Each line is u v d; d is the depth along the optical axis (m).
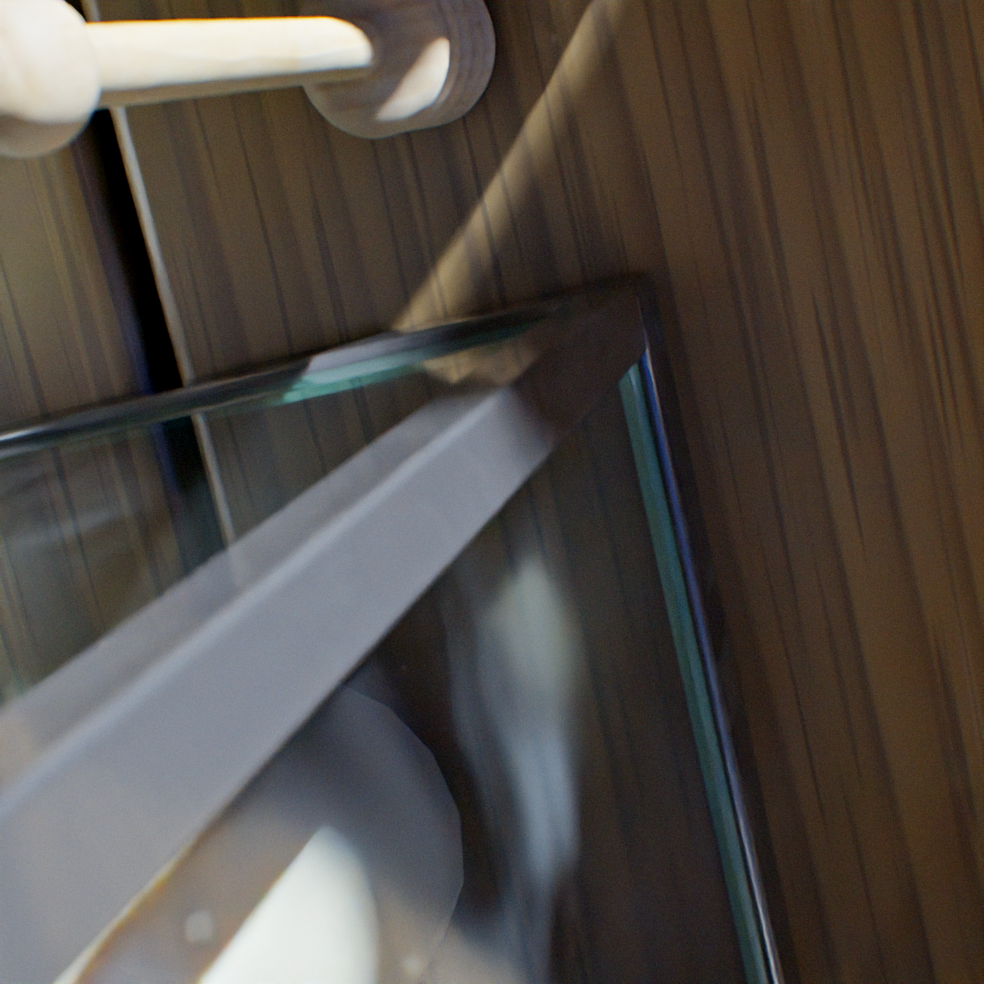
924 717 0.226
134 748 0.079
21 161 0.245
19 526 0.159
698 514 0.223
